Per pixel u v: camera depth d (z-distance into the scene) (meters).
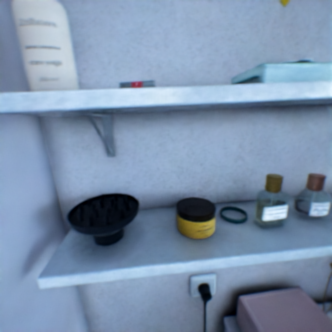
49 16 0.237
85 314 0.537
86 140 0.398
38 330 0.326
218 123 0.415
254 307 0.492
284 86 0.219
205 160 0.437
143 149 0.416
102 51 0.355
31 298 0.314
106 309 0.539
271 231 0.344
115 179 0.429
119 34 0.349
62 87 0.261
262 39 0.375
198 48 0.368
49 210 0.388
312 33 0.380
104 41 0.350
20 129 0.316
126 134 0.403
